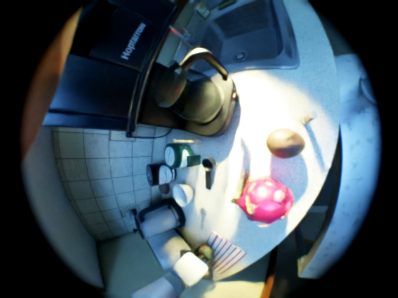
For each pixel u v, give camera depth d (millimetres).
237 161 227
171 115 283
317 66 77
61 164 135
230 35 354
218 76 220
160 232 285
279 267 416
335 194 105
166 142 485
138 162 405
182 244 338
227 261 198
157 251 267
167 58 349
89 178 231
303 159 123
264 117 182
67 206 127
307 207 100
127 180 375
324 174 88
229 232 220
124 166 354
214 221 263
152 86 210
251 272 244
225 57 417
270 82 163
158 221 299
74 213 154
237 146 229
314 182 101
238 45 351
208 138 294
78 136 184
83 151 206
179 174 398
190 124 292
